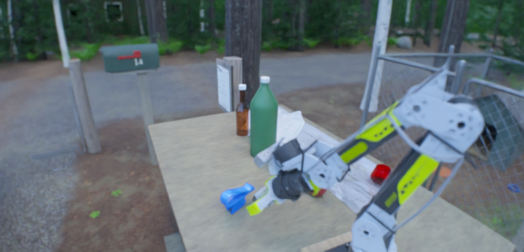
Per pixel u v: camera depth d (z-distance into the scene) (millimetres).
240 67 1558
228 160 973
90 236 1826
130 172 2624
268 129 930
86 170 2606
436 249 610
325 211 739
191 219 691
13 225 1797
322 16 12238
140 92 2418
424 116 353
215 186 827
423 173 379
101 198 2228
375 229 461
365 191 825
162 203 2226
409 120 367
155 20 8946
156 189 2397
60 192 2250
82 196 2229
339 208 752
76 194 2247
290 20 11463
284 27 10480
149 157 2910
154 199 2268
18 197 2113
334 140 1154
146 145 3163
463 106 323
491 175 2760
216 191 804
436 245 621
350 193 814
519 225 1988
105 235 1851
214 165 938
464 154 335
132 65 2254
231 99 1525
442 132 345
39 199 2130
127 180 2497
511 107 2707
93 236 1829
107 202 2187
